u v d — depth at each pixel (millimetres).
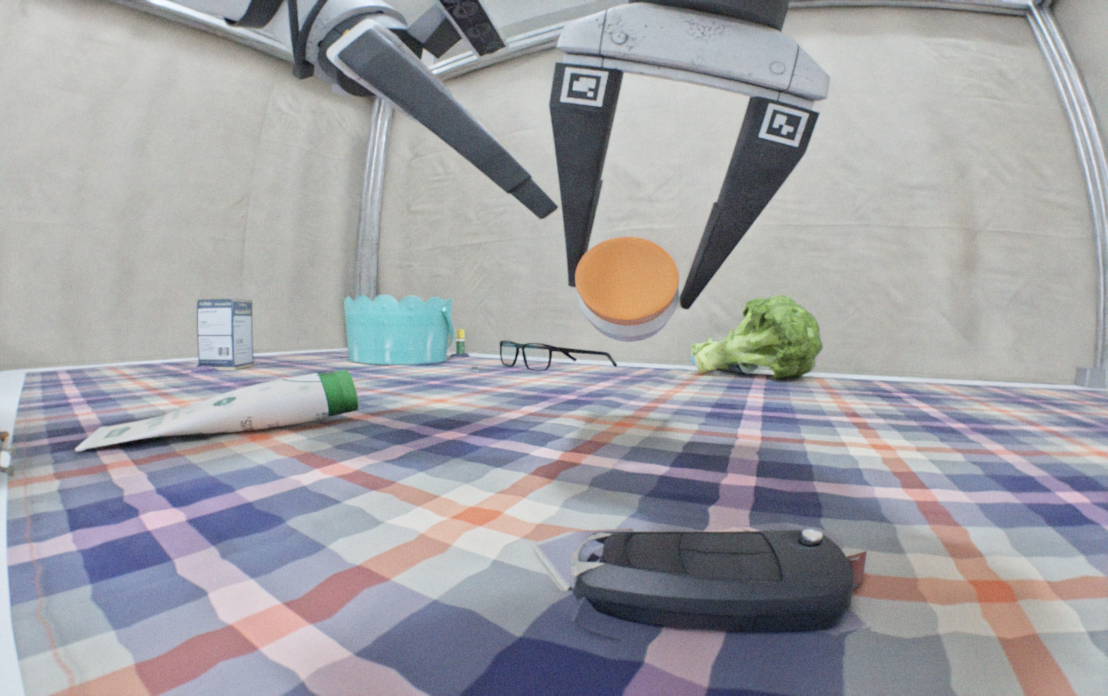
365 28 164
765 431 265
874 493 150
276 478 164
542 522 140
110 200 504
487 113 873
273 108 753
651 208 727
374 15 193
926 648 57
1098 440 162
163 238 614
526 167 835
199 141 627
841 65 536
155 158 563
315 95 831
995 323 482
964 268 496
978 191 472
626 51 135
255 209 779
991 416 266
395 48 159
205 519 117
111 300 537
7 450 102
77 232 466
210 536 106
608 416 317
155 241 602
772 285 648
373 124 982
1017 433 209
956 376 513
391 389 418
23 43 252
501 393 412
